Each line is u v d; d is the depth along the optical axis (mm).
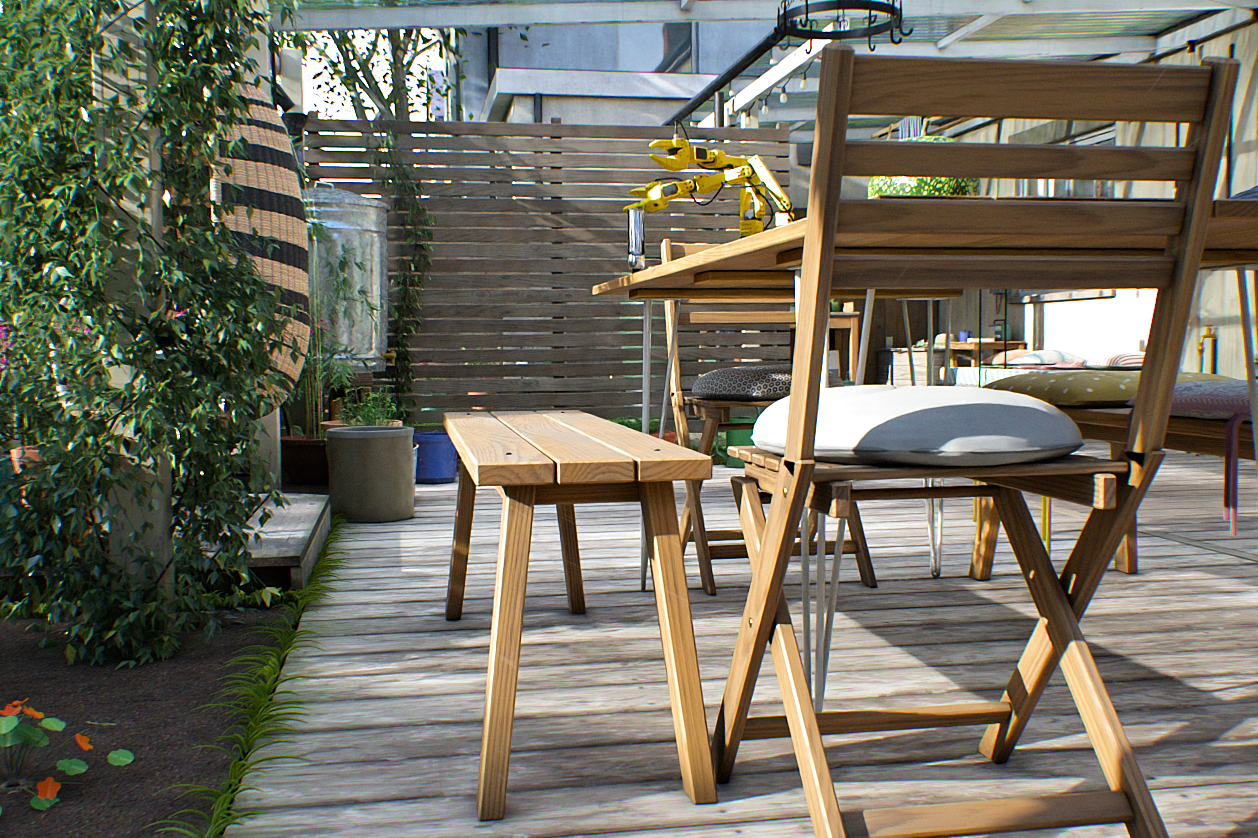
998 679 2179
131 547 2472
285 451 5374
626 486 1655
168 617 2512
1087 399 2604
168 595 2517
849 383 7111
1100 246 1724
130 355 2334
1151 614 2690
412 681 2205
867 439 1352
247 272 2531
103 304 2336
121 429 2456
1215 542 3646
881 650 2396
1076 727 1904
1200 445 2294
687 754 1597
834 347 10982
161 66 2271
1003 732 1714
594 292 3160
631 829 1525
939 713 1667
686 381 7001
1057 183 11136
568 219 6829
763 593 1426
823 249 1221
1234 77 1234
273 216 3981
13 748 1858
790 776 1700
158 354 2283
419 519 4283
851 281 1255
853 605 2809
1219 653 2346
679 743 1631
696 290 2872
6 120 2274
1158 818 1348
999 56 7689
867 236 1529
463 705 2051
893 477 1349
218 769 1756
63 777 1729
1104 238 1591
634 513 4386
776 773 1712
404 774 1722
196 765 1774
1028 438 1357
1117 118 1244
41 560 2259
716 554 3022
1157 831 1337
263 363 2461
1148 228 1292
